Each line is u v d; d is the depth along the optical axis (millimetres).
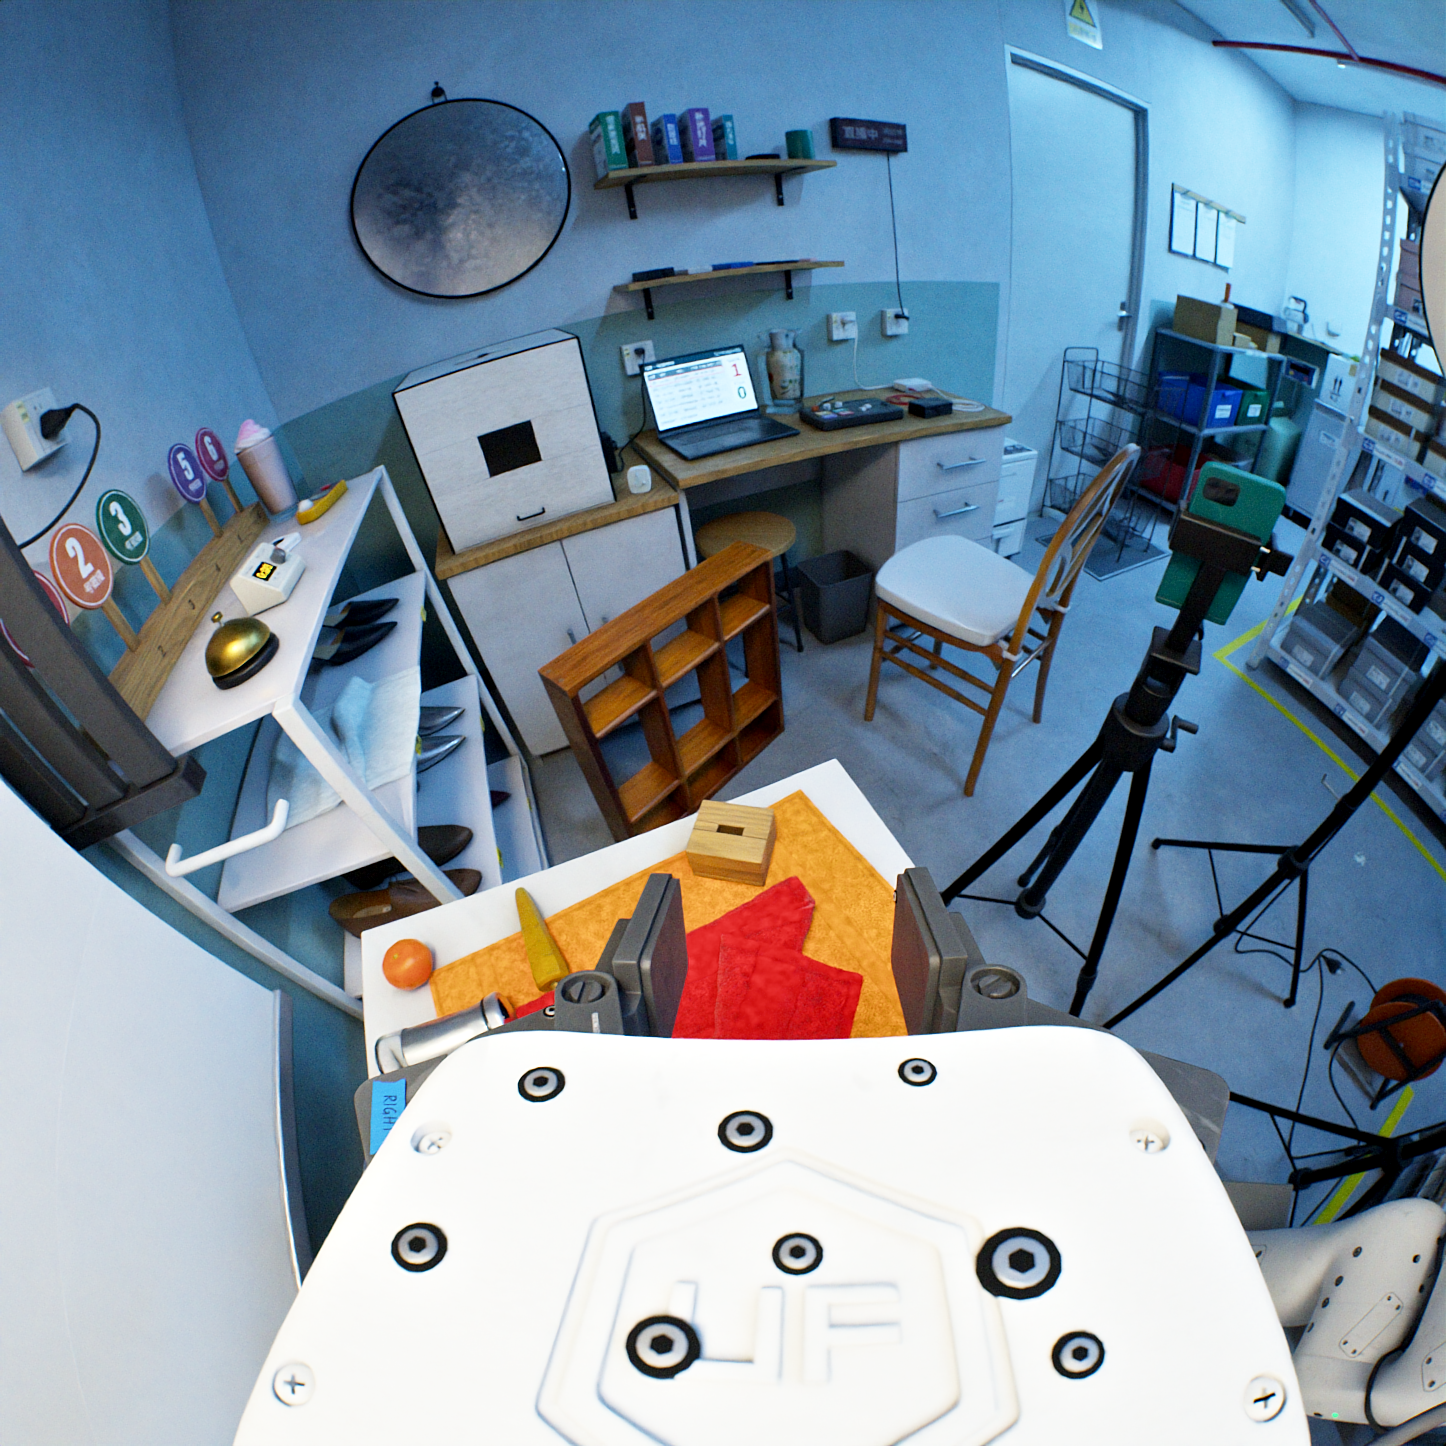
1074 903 1172
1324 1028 766
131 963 334
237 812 665
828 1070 62
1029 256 1618
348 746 696
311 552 679
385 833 549
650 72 906
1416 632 927
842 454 1734
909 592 1290
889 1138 50
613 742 1742
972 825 1374
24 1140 135
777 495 1930
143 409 589
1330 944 895
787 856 546
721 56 910
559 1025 90
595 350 1407
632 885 543
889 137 1152
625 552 1348
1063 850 715
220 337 856
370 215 923
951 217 1408
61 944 260
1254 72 893
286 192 797
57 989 236
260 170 722
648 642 1110
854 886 513
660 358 1486
